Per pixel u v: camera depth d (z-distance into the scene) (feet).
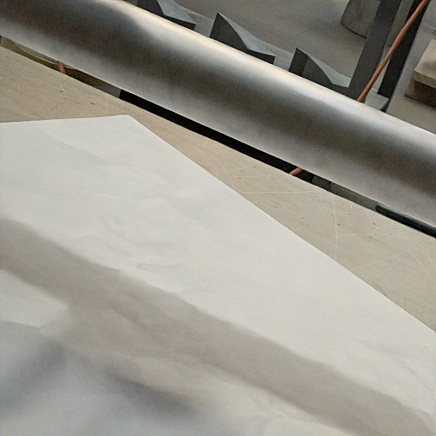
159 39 1.381
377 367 1.521
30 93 2.041
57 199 1.651
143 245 1.616
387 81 10.313
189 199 1.837
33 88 2.071
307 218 1.962
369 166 1.337
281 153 1.378
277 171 2.134
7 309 1.320
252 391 1.346
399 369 1.539
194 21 10.411
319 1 16.635
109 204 1.702
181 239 1.683
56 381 1.220
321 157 1.352
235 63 1.376
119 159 1.886
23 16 1.401
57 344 1.289
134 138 2.007
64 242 1.532
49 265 1.458
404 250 1.988
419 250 2.015
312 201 2.051
